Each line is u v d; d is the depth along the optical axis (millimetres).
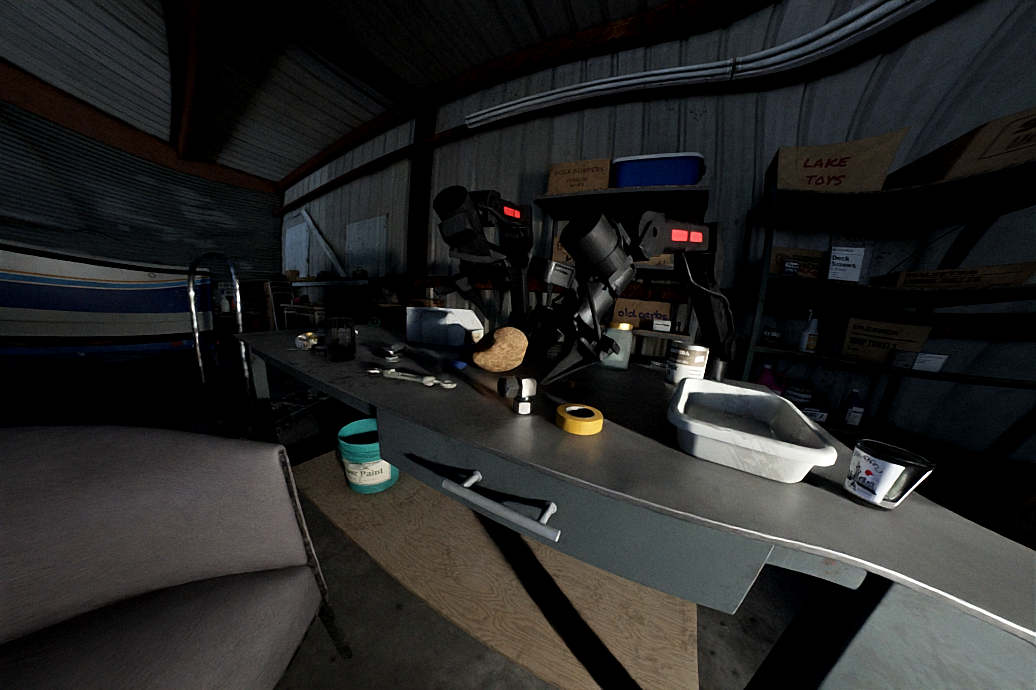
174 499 326
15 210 2897
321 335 726
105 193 3201
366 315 3367
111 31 2256
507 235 711
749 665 584
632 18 1671
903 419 1430
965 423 1316
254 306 5366
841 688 185
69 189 3051
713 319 573
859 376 1542
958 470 1061
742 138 1654
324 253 4612
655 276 1843
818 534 164
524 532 324
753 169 1672
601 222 292
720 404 441
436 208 400
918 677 164
